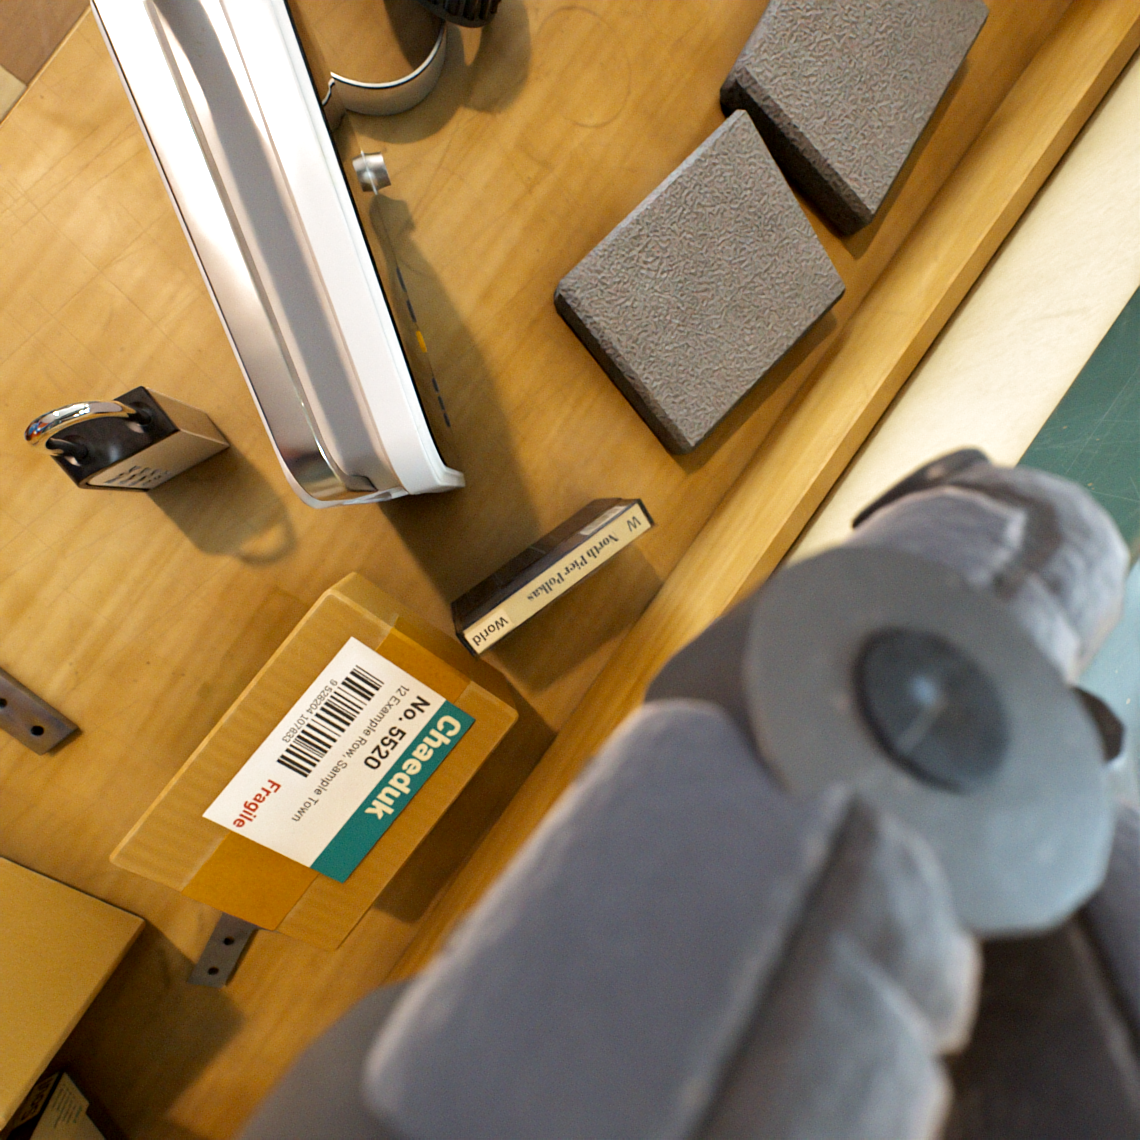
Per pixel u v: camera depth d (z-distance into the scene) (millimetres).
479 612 219
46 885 236
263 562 243
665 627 272
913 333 245
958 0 272
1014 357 205
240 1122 288
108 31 103
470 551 270
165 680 240
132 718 239
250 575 243
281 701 200
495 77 237
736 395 275
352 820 215
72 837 240
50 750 232
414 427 135
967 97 309
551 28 240
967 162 305
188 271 217
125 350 215
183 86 109
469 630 208
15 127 194
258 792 202
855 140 269
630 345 254
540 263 256
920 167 308
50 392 210
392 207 234
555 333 264
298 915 217
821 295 279
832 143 266
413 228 237
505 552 276
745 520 270
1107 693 130
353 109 221
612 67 250
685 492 300
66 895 238
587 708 291
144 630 234
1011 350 208
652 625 286
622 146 257
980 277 255
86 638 229
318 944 222
